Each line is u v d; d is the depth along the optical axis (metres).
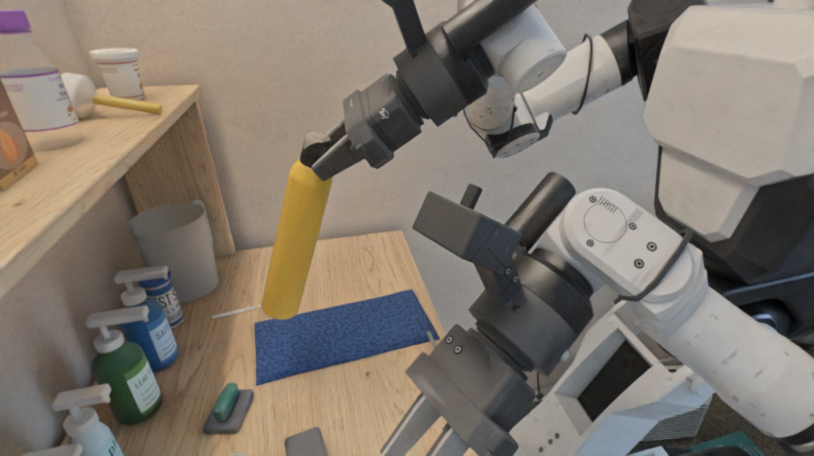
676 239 0.339
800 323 0.627
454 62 0.424
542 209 0.396
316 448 0.505
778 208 0.455
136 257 0.826
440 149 0.980
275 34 0.788
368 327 0.716
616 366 0.702
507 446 0.318
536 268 0.357
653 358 0.623
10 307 0.495
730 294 0.548
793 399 0.320
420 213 0.324
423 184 1.009
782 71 0.400
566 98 0.677
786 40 0.408
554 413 0.706
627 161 1.144
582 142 1.077
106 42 0.725
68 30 0.686
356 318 0.735
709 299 0.349
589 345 0.706
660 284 0.329
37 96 0.423
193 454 0.522
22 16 0.409
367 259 0.908
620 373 0.692
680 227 0.576
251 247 0.962
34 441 0.507
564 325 0.345
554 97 0.677
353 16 0.809
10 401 0.479
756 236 0.482
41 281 0.553
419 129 0.459
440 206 0.309
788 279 0.568
